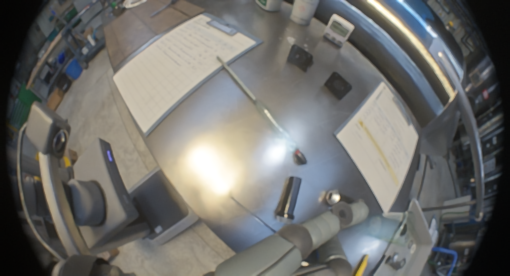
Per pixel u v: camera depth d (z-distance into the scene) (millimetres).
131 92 247
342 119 280
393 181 246
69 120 998
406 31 297
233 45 308
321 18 497
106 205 273
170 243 865
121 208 286
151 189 765
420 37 266
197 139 237
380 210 226
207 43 305
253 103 268
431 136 409
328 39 370
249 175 228
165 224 711
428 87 320
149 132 228
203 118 249
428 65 287
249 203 215
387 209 224
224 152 235
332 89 288
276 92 281
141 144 1076
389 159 262
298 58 316
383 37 374
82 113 1062
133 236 498
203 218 200
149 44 300
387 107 311
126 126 1104
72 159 806
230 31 313
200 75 273
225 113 256
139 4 390
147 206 727
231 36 318
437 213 1102
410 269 296
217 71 280
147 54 283
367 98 308
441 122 325
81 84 1177
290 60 303
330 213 65
